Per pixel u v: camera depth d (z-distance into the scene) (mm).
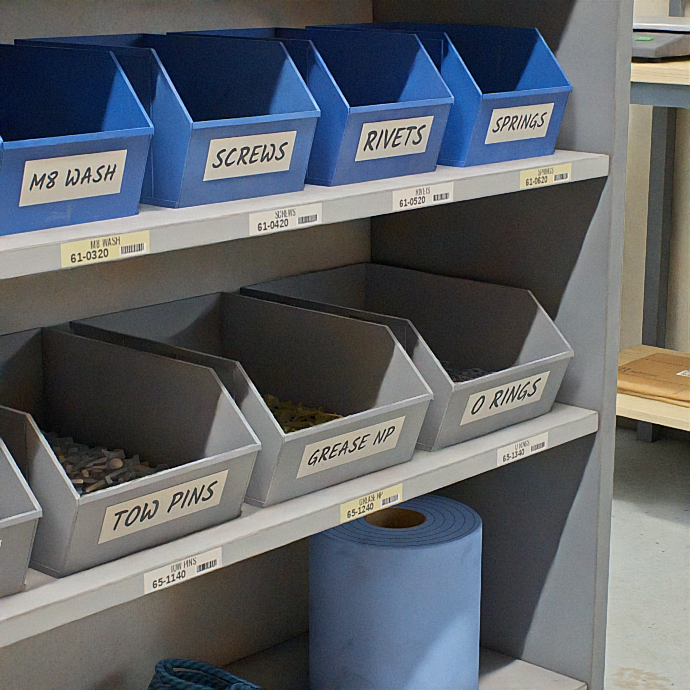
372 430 1572
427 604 1771
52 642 1741
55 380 1627
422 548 1755
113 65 1342
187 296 1804
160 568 1370
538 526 1911
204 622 1905
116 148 1308
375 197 1494
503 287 1834
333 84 1494
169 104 1375
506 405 1740
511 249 1870
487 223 1886
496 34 1780
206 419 1489
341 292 1943
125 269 1733
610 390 1828
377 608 1769
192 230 1336
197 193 1401
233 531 1449
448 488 1994
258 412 1491
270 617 1988
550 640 1927
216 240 1358
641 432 3861
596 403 1827
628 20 1739
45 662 1739
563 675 1920
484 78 1801
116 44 1586
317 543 1805
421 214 1950
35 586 1323
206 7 1758
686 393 3325
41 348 1633
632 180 3837
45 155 1256
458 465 1650
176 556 1389
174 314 1754
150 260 1757
